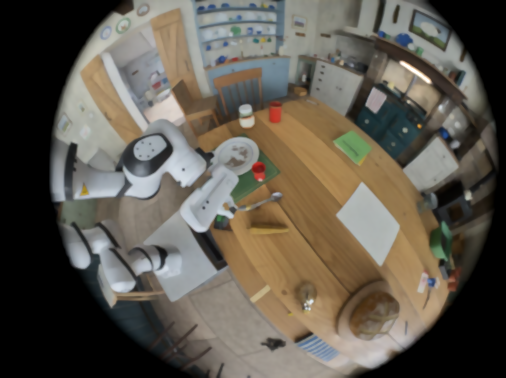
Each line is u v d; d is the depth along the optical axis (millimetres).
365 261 269
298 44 1870
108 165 951
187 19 628
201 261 396
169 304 417
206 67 1273
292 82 2678
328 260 289
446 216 583
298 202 400
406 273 189
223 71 1359
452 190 575
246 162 469
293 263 289
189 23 699
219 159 471
